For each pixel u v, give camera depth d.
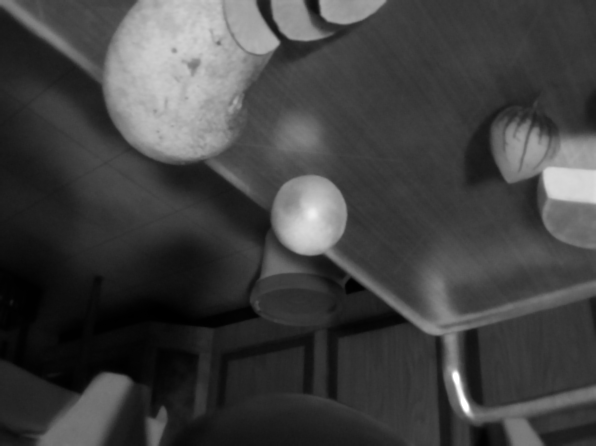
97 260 2.429
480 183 0.440
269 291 1.956
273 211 0.424
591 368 1.643
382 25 0.322
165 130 0.288
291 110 0.385
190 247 2.296
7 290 2.706
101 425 0.055
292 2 0.274
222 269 2.435
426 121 0.387
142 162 1.858
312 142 0.411
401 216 0.483
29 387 1.931
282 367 2.371
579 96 0.355
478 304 0.618
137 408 0.060
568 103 0.361
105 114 1.672
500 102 0.367
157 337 2.635
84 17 0.323
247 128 0.402
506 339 1.867
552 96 0.357
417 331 2.085
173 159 0.307
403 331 2.120
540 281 0.570
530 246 0.514
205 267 2.428
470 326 0.646
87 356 2.362
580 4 0.294
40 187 1.996
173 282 2.560
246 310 2.715
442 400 1.909
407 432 1.924
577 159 0.408
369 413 2.045
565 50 0.324
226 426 0.052
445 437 1.839
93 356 2.819
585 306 1.745
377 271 0.563
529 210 0.467
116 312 2.881
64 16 0.321
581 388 0.571
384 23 0.321
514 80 0.349
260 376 2.416
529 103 0.365
